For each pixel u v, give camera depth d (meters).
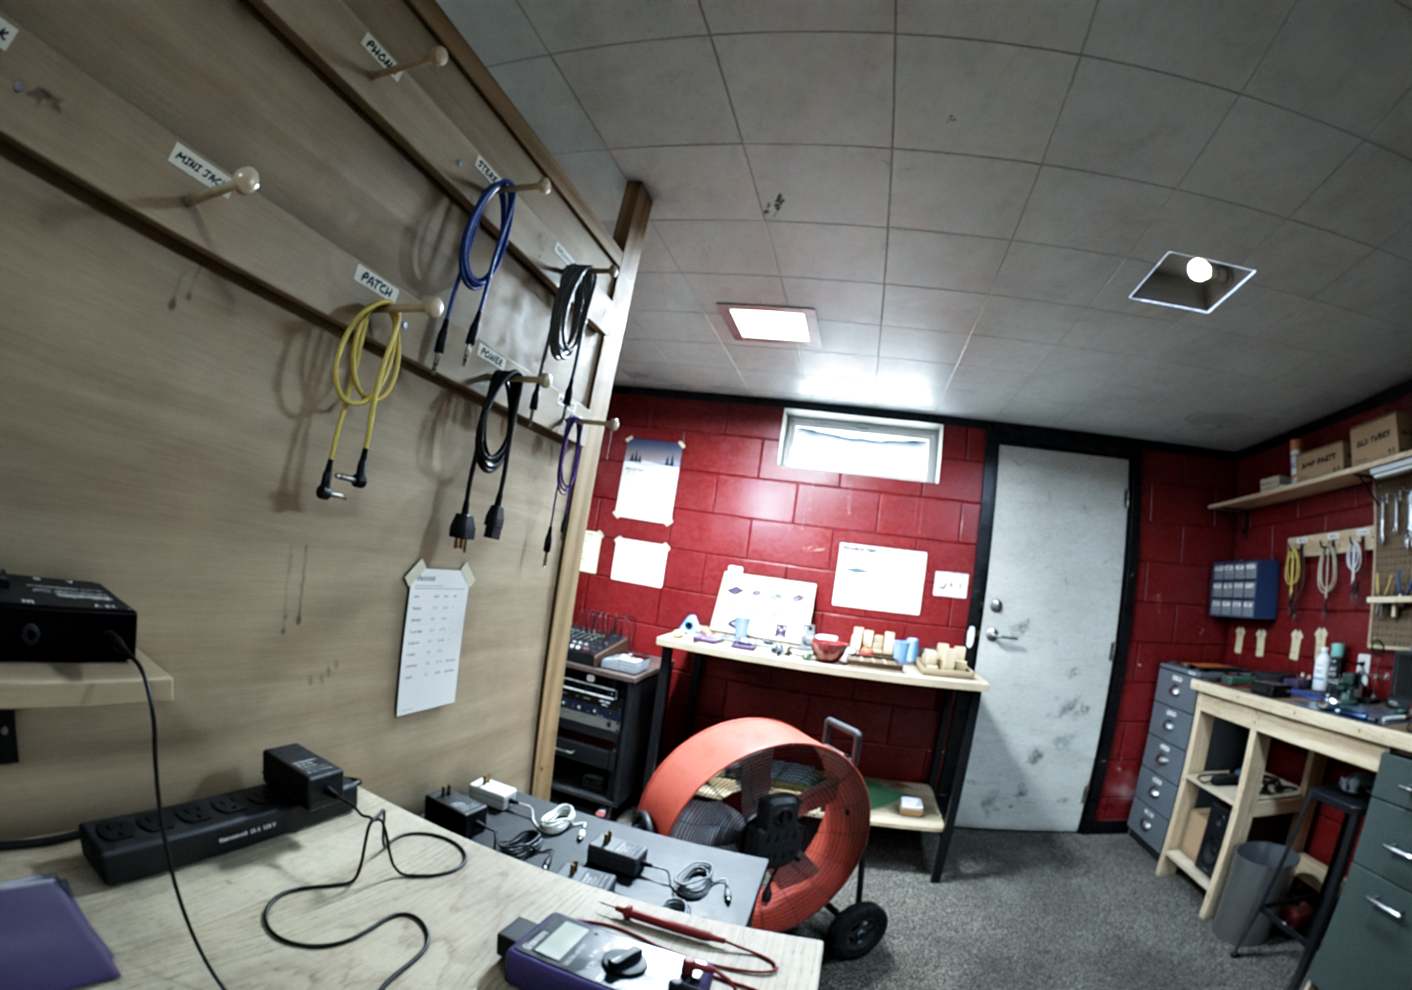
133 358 0.344
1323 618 1.582
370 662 0.671
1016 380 2.217
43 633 0.201
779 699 2.773
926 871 2.010
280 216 0.457
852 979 1.289
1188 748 1.874
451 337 0.758
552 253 0.981
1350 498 1.554
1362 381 1.376
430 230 0.707
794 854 1.417
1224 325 1.384
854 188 1.242
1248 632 2.150
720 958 0.402
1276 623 1.939
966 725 2.032
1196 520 2.494
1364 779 0.941
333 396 0.591
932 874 1.924
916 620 2.720
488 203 0.785
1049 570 2.628
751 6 0.783
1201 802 1.859
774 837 1.399
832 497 2.920
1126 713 2.392
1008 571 2.672
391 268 0.651
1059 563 2.624
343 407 0.564
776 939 0.440
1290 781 1.535
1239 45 0.564
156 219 0.327
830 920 1.629
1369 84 0.479
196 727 0.406
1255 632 2.092
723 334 2.280
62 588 0.244
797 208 1.363
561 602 1.190
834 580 2.839
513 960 0.319
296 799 0.420
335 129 0.514
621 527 3.108
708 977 0.338
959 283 1.572
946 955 1.397
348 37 0.468
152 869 0.255
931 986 1.237
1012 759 2.477
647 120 1.106
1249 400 1.834
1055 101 0.838
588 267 0.983
